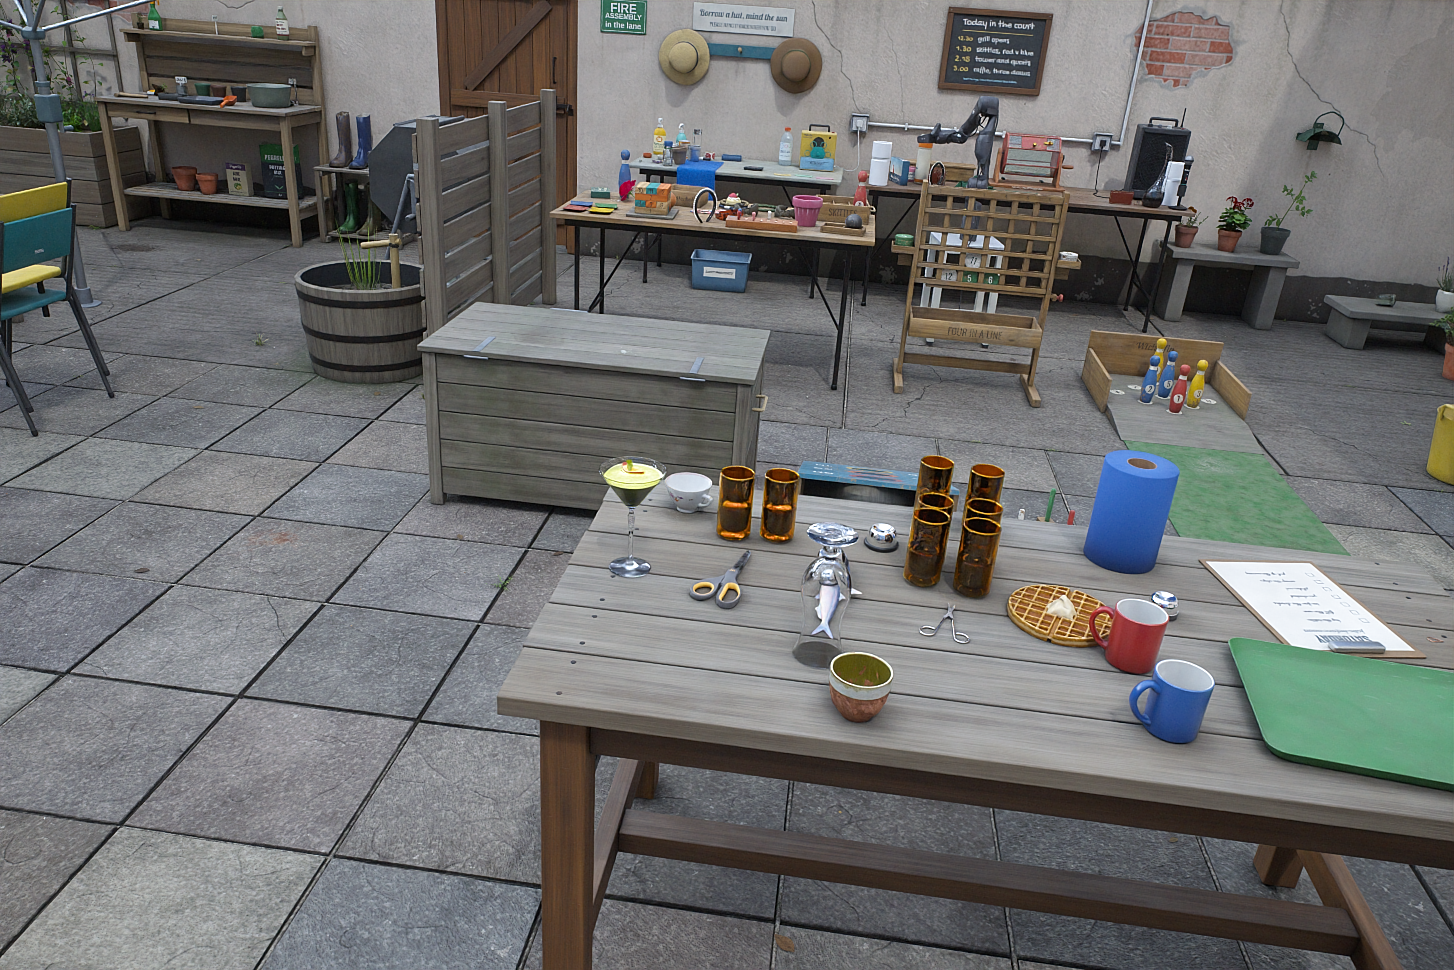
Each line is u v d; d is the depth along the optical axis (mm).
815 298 6751
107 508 3556
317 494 3752
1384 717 1581
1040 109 6690
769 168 6678
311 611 3063
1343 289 6900
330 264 5014
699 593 1791
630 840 2054
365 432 4292
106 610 2998
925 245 5048
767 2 6638
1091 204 6164
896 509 2145
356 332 4666
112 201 7284
